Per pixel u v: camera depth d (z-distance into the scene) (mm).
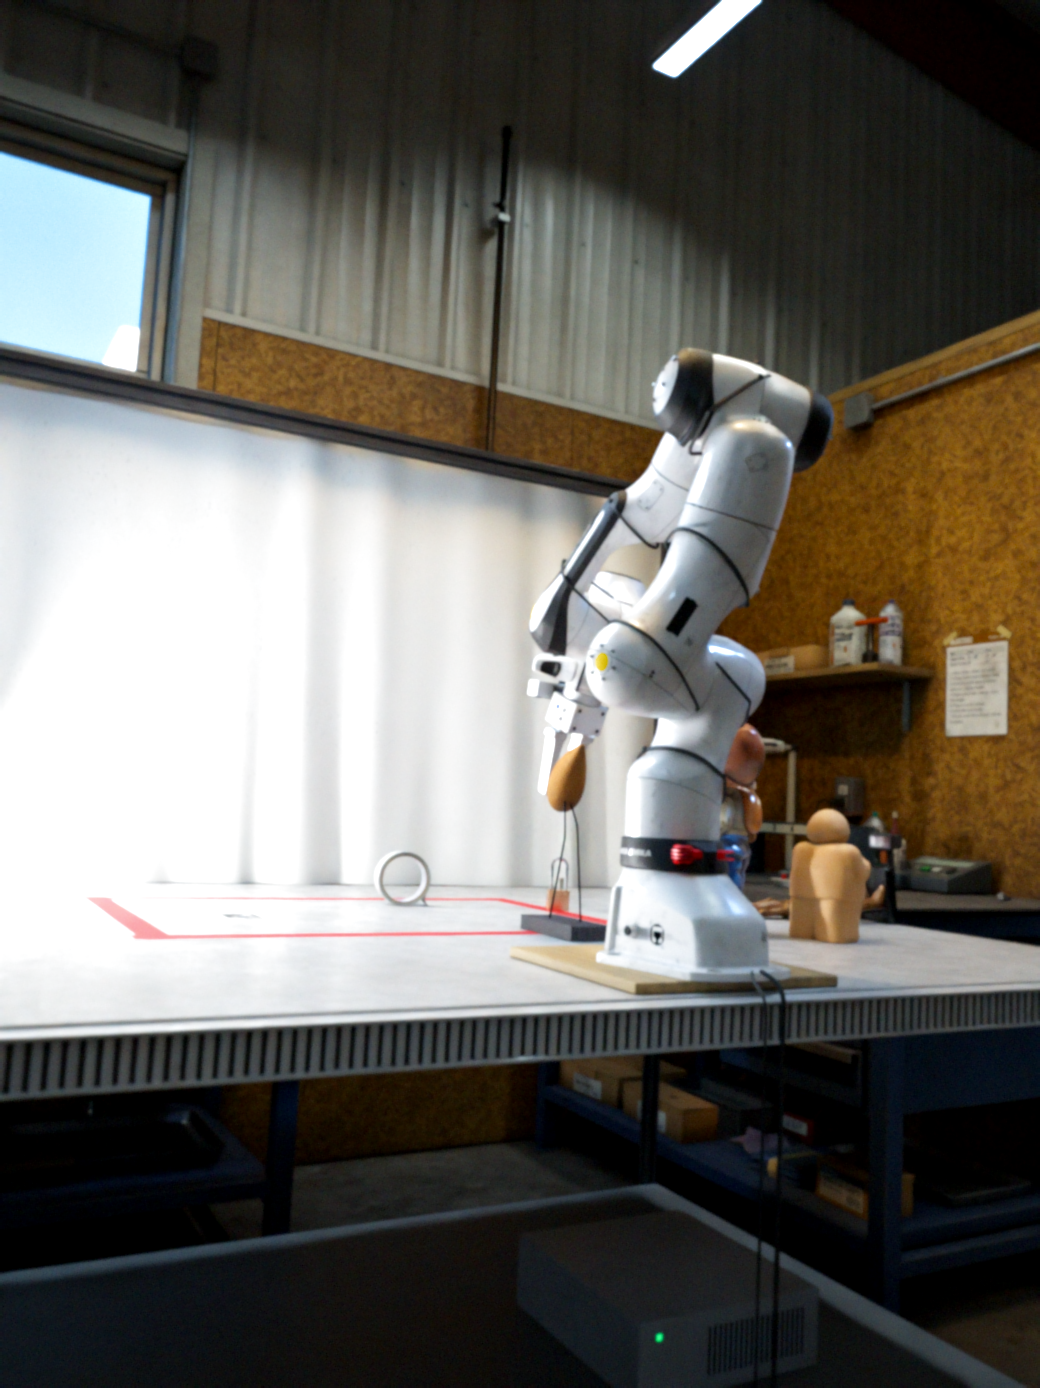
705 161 4277
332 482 2391
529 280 3862
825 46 4600
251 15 3427
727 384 1300
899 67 4834
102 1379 1620
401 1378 1665
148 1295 1894
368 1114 3386
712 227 4271
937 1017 1266
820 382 4499
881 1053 2400
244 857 2255
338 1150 3335
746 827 1757
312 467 2359
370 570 2415
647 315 4100
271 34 3461
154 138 3236
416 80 3695
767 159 4433
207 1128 2787
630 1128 3145
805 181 4523
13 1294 1873
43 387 2126
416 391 3608
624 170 4085
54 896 1805
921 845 3246
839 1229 2451
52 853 2082
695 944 1188
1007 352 3140
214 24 3375
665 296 4146
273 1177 2521
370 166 3595
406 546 2466
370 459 2432
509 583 2570
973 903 2642
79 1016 891
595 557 1527
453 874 2477
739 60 4370
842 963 1461
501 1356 1746
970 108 5051
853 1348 1832
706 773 1285
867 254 4675
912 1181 2552
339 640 2383
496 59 3851
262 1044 909
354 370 3508
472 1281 2014
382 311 3566
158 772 2182
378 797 2390
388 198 3601
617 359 4016
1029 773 2959
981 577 3148
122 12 3242
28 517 2102
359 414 3508
